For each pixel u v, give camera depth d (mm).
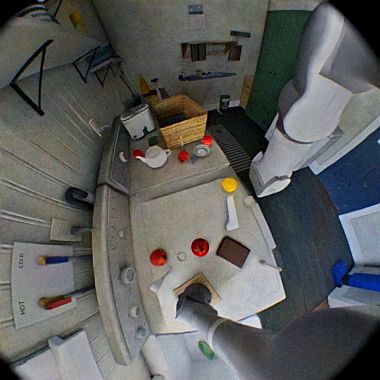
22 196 144
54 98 234
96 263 267
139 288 357
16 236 111
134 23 610
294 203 1143
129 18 529
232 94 1977
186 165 565
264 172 190
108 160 454
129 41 825
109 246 304
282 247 980
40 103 167
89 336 147
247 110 1922
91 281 268
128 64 1136
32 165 178
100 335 176
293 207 1127
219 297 283
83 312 183
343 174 728
